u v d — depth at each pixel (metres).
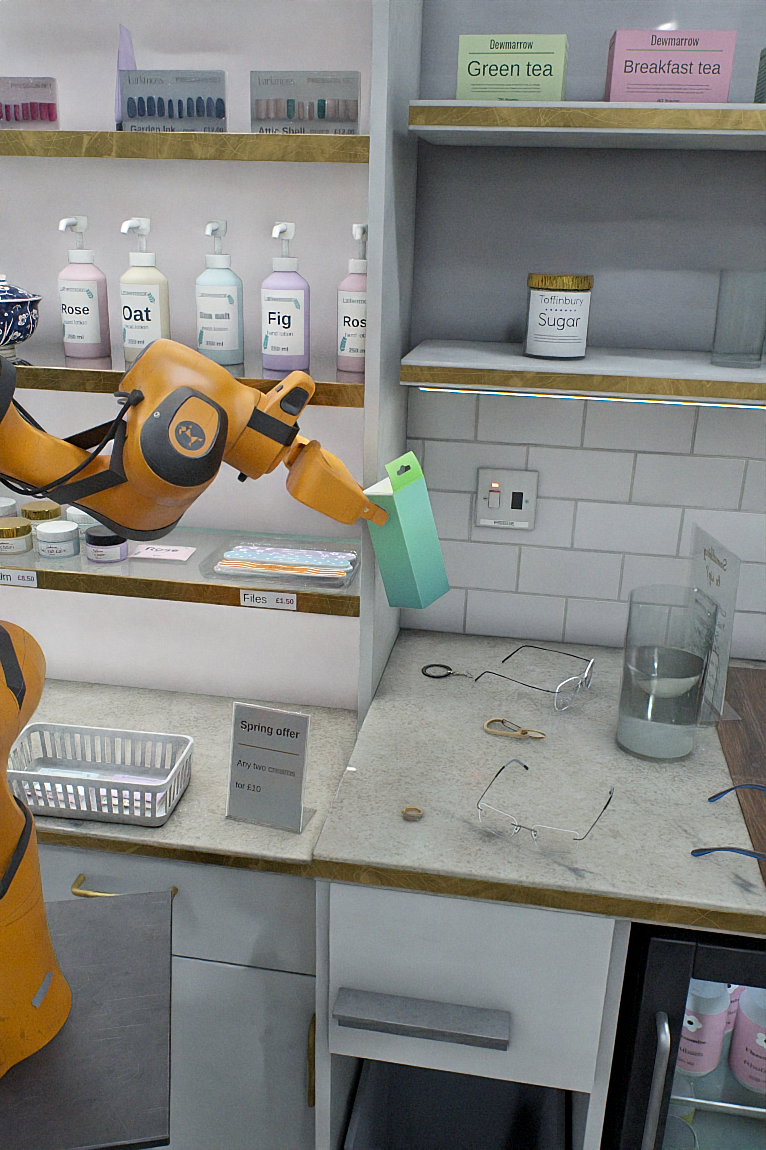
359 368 1.266
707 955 0.973
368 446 1.186
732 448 1.356
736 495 1.377
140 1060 0.928
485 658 1.434
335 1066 1.137
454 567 1.482
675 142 1.153
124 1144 0.847
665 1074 0.986
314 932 1.270
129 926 1.102
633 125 1.049
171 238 1.387
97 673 1.650
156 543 1.551
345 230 1.344
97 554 1.354
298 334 1.253
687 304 1.317
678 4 1.204
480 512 1.437
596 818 1.055
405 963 1.018
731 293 1.303
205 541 1.536
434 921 0.994
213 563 1.546
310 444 1.130
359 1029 1.058
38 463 1.021
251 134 1.092
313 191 1.334
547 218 1.310
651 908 0.940
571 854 0.994
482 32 1.249
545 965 0.989
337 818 1.042
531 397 1.378
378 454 1.193
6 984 0.903
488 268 1.343
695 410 1.347
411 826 1.032
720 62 1.084
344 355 1.267
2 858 0.869
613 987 1.004
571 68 1.246
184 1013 1.354
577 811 1.067
